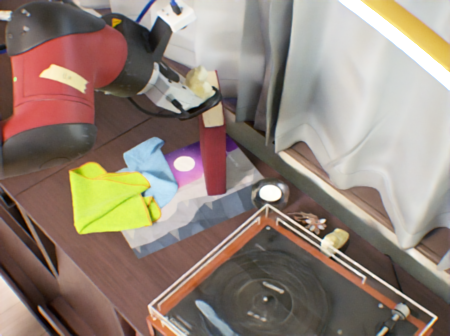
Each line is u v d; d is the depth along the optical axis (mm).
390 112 1041
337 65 1055
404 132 1060
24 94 673
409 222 1075
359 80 989
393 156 1123
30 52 681
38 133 656
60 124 663
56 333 1940
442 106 899
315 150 1265
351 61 1000
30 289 2057
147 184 1250
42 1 699
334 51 1052
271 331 967
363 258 1156
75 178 1257
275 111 1227
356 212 1266
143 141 1336
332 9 1008
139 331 1072
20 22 685
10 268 2105
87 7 1568
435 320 1080
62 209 1229
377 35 895
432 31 508
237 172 1282
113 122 1370
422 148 990
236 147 1323
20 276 2087
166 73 848
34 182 1270
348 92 1048
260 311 988
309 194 1367
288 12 1030
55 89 670
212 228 1199
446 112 885
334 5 999
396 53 917
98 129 1358
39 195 1250
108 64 747
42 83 670
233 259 1046
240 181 1268
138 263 1153
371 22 525
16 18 690
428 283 1224
